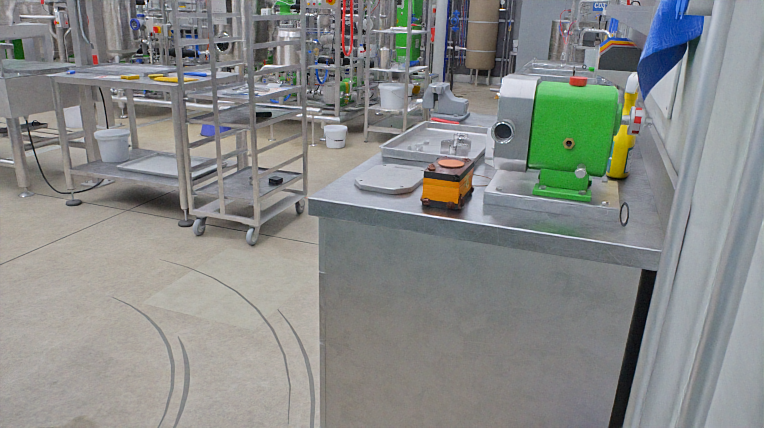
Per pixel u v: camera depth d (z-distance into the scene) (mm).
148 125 6293
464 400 1351
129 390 2038
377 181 1397
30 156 4960
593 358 1204
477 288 1247
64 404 1954
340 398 1482
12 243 3210
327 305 1402
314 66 5560
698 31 1192
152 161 3969
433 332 1321
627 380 1501
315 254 3194
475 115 2364
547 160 1267
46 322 2444
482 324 1270
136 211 3752
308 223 3637
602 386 1217
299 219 3699
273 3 6258
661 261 869
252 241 3260
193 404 1979
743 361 633
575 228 1174
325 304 1408
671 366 998
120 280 2831
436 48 8447
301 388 2081
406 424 1434
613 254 1111
